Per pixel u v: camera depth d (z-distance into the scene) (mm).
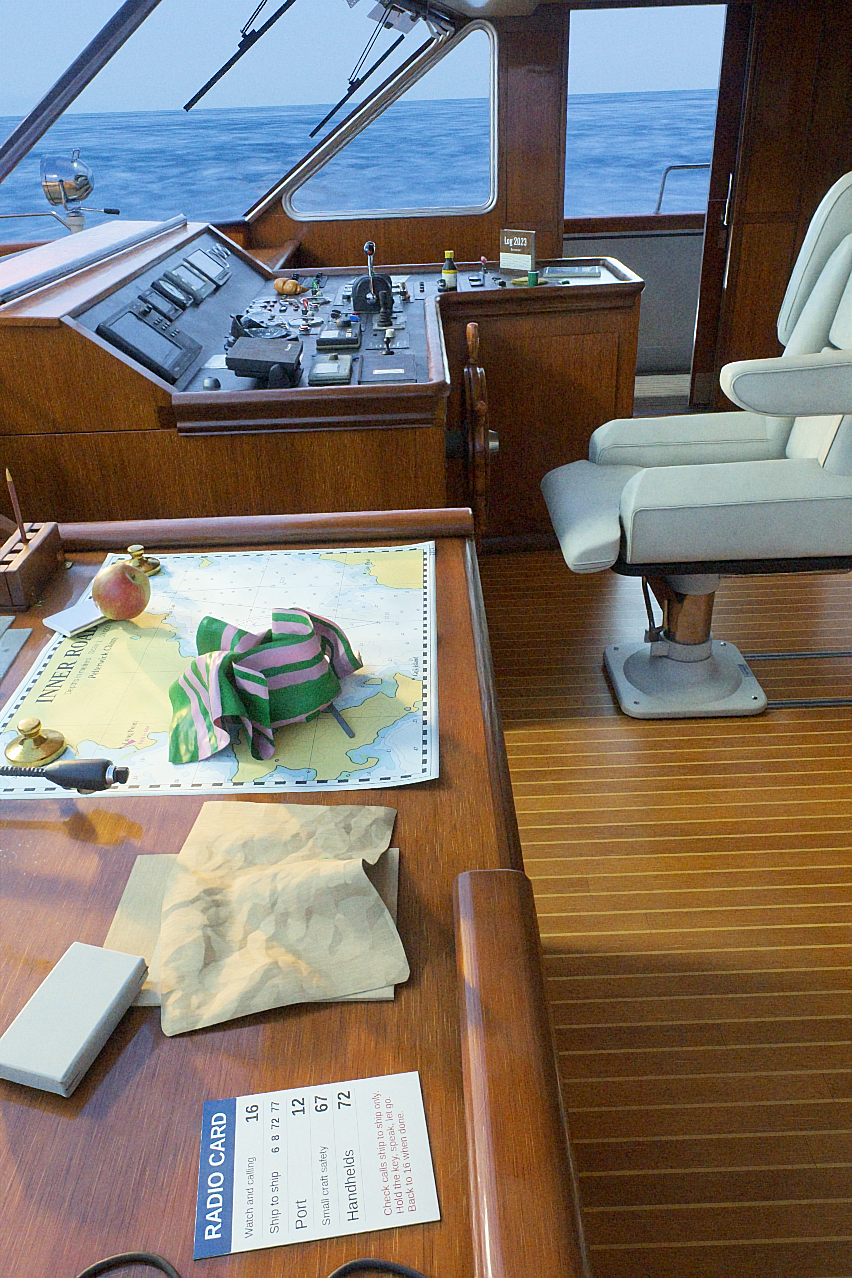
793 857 2160
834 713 2649
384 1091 672
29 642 1265
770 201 4672
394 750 1026
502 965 729
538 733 2614
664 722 2639
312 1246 584
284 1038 715
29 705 1129
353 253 4754
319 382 2297
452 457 2821
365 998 740
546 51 4361
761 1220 1471
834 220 2461
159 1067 697
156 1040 717
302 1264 575
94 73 1991
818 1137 1584
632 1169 1547
